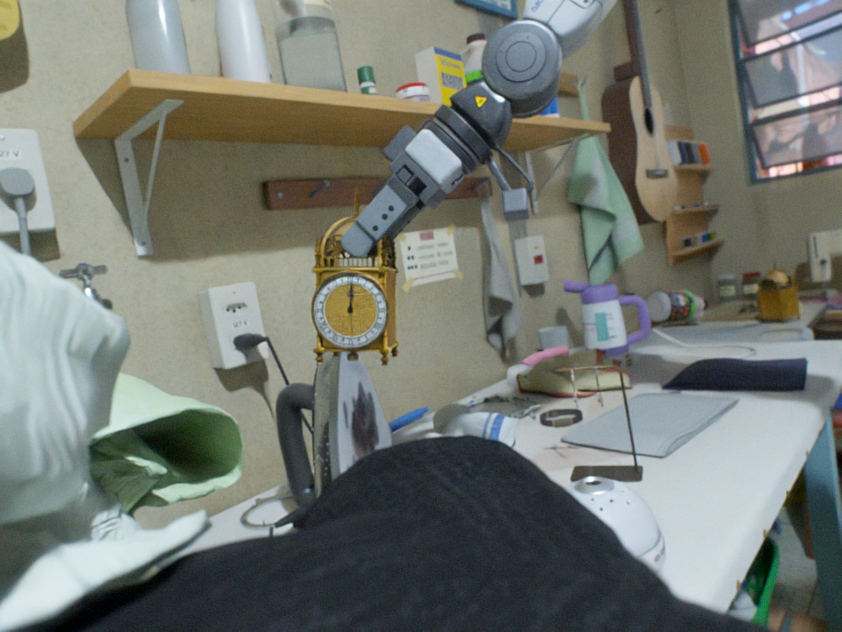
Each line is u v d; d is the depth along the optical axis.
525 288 1.489
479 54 1.244
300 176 1.002
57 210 0.730
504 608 0.150
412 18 1.233
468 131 0.532
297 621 0.137
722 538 0.550
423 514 0.222
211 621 0.139
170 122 0.755
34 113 0.717
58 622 0.147
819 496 1.193
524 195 0.540
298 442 0.733
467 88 0.533
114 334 0.223
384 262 0.559
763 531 0.596
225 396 0.880
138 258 0.800
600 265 1.757
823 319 1.863
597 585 0.159
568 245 1.657
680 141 2.184
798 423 0.796
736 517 0.583
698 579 0.495
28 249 0.657
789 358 1.120
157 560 0.214
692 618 0.144
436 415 0.916
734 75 2.369
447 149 0.526
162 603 0.153
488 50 0.522
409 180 0.532
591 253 1.677
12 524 0.301
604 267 1.756
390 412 1.123
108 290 0.770
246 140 0.914
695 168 2.233
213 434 0.495
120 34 0.797
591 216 1.672
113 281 0.775
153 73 0.624
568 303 1.638
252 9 0.781
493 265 1.260
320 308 0.568
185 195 0.854
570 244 1.665
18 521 0.303
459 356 1.283
